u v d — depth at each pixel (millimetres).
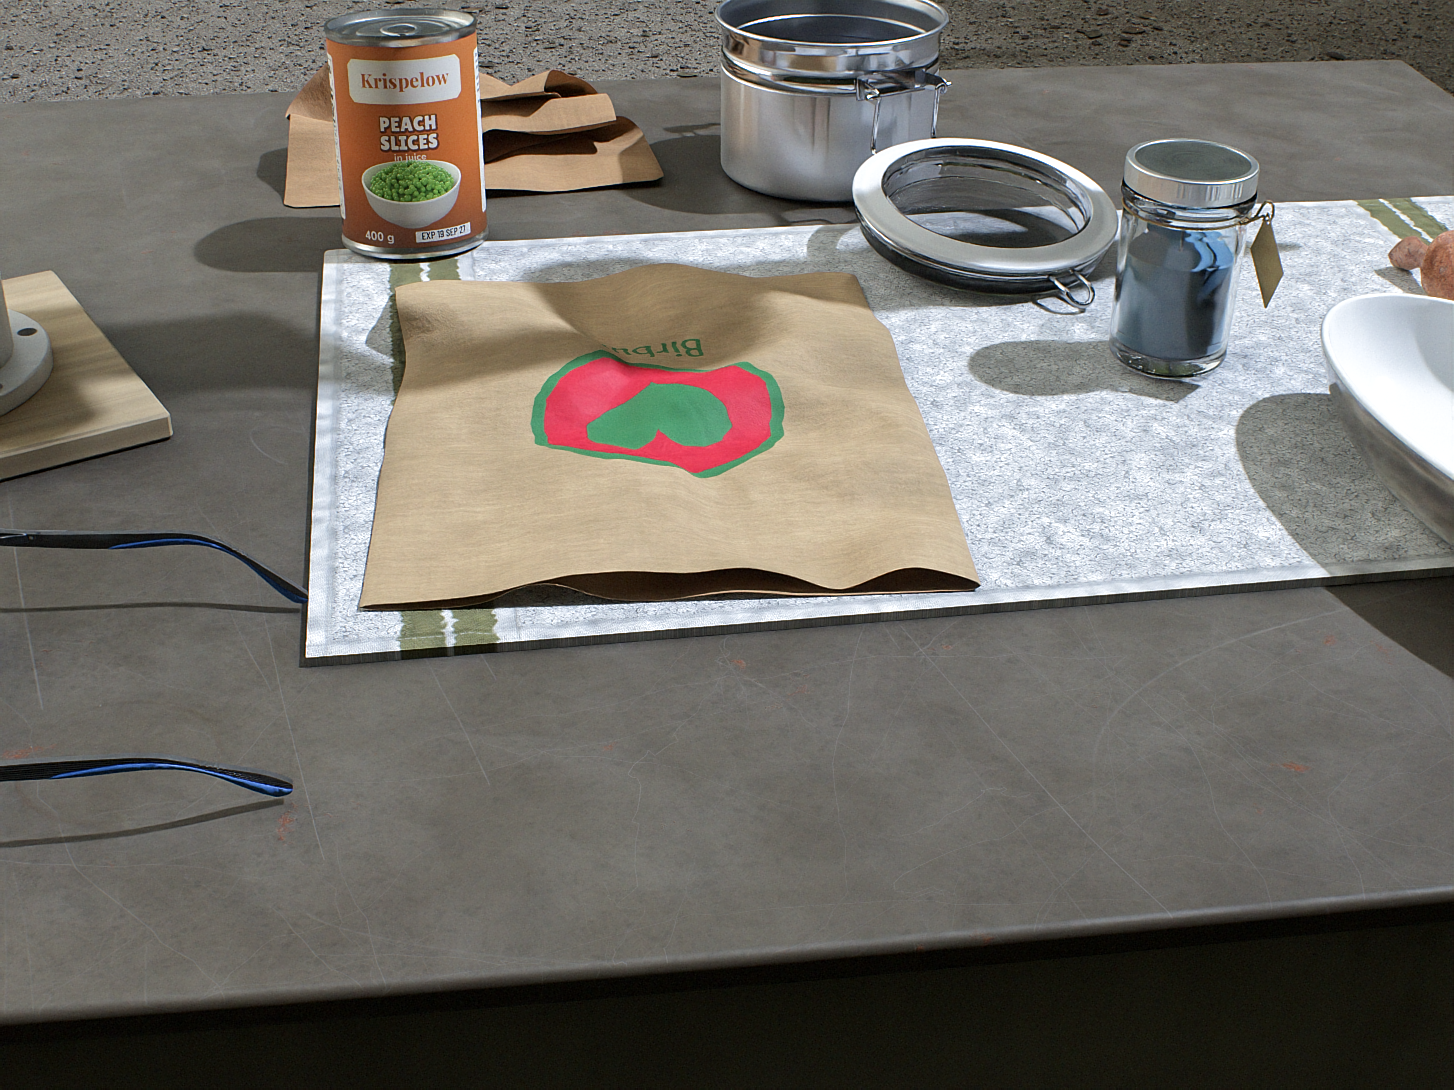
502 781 619
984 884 579
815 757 631
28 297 908
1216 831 601
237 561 731
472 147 963
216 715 647
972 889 577
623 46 4493
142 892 571
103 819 600
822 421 812
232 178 1079
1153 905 571
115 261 977
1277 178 1097
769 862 587
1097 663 679
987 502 767
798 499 762
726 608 699
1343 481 785
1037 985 590
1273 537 746
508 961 549
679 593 705
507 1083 582
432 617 692
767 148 1043
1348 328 826
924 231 935
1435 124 1183
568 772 623
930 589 710
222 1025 539
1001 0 4869
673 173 1091
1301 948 597
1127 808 610
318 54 4418
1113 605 711
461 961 548
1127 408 837
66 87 4218
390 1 4796
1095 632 696
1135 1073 616
